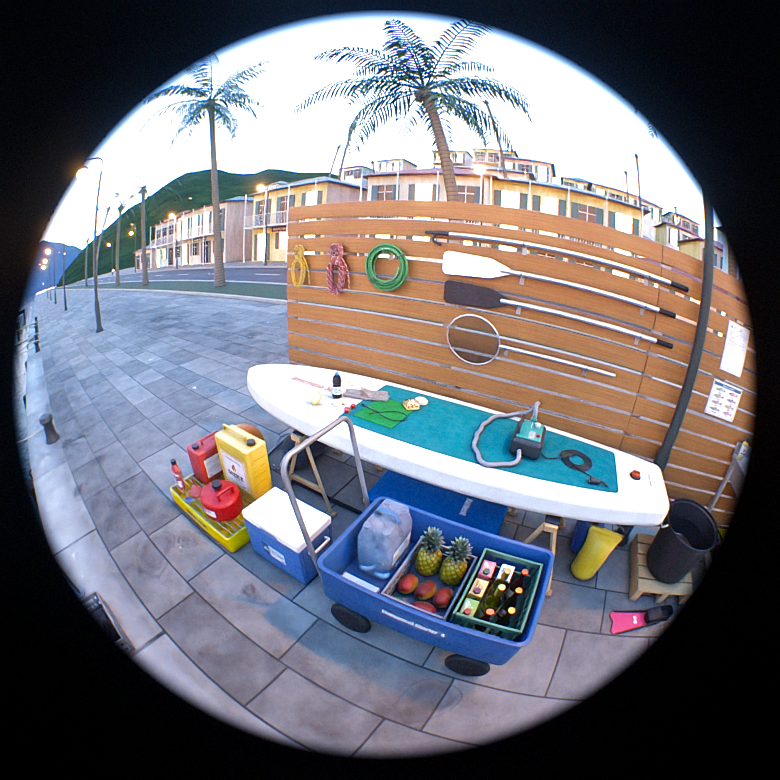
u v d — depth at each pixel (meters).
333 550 1.352
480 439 1.774
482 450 1.679
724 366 1.222
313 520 1.689
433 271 2.094
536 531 1.465
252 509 1.706
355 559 1.569
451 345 2.205
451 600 1.285
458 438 1.779
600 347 1.711
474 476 1.512
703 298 1.150
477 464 1.571
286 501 1.802
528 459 1.603
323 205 2.305
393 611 1.132
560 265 1.686
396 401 2.137
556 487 1.392
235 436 2.034
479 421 1.954
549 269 1.728
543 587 1.123
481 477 1.499
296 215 2.450
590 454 1.626
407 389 2.321
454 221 1.922
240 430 2.104
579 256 1.564
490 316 2.011
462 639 1.007
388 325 2.386
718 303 1.153
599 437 1.866
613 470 1.475
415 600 1.336
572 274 1.666
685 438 1.508
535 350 1.934
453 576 1.358
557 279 1.681
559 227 1.605
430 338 2.262
